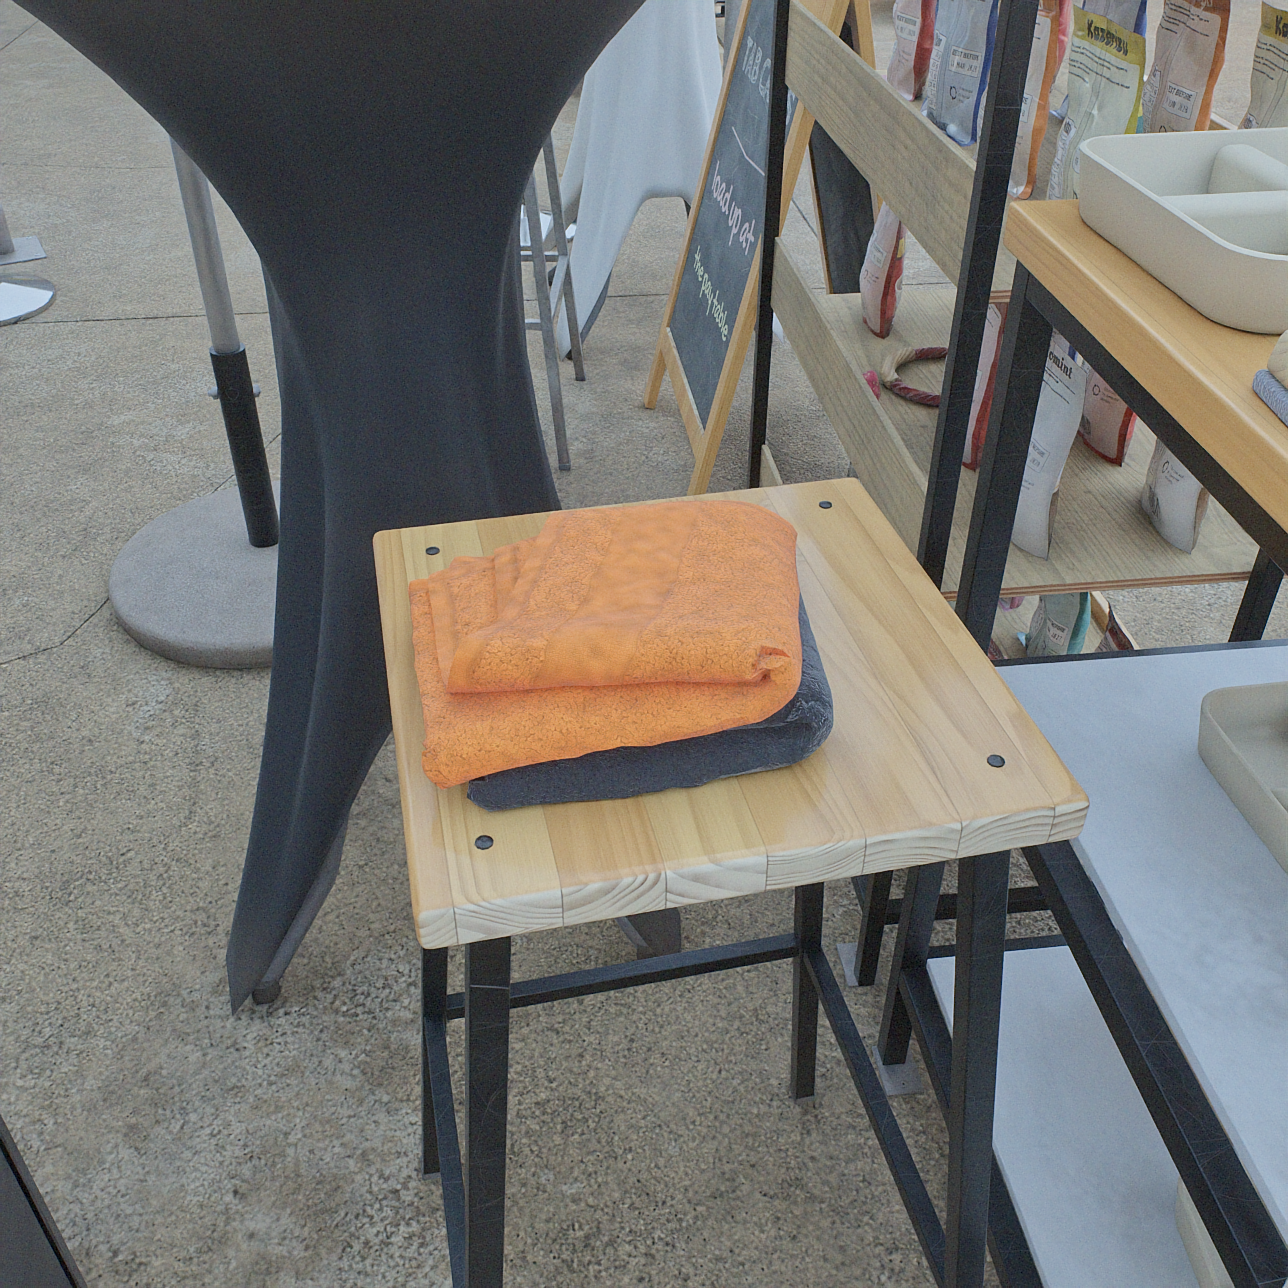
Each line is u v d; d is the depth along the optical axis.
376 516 1.199
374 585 1.237
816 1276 1.179
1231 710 0.959
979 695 0.669
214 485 2.344
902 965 1.259
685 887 0.578
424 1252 1.196
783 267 1.623
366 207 1.027
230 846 1.615
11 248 3.286
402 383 1.132
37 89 4.642
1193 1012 0.772
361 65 0.884
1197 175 0.827
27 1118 1.308
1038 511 1.174
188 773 1.723
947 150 1.019
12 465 2.403
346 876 1.574
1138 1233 1.034
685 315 2.370
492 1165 0.685
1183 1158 0.720
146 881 1.567
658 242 3.371
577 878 0.566
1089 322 0.743
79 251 3.313
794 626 0.611
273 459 2.423
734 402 2.618
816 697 0.615
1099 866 0.867
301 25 0.829
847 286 2.325
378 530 1.208
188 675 1.894
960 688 0.673
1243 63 4.983
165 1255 1.194
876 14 5.721
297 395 1.178
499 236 1.075
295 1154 1.276
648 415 2.571
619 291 3.098
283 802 1.350
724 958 1.124
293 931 1.421
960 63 1.282
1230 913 0.834
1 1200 0.680
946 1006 1.212
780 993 1.434
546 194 3.689
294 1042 1.381
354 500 1.185
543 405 2.606
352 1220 1.221
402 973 1.456
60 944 1.489
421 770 0.622
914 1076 1.344
